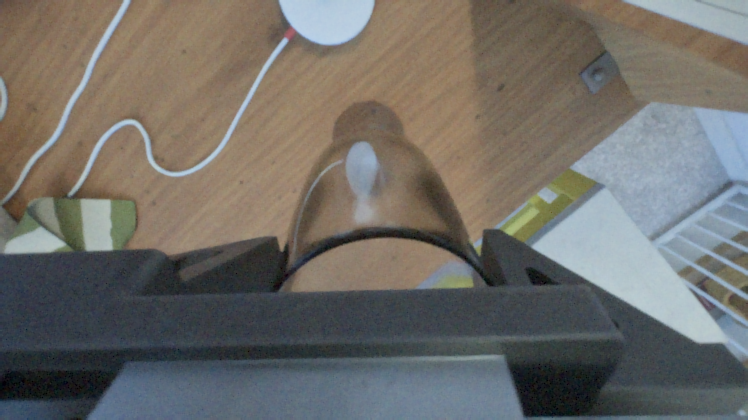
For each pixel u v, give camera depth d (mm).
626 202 1270
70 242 282
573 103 267
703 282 1171
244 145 267
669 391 53
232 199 285
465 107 264
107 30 230
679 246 1285
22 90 244
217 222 292
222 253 73
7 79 241
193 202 284
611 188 1244
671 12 140
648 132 1166
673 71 213
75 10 226
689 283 1109
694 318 499
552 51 251
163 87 248
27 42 232
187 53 240
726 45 125
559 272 75
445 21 240
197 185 278
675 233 1251
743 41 122
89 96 248
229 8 230
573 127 275
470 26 242
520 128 273
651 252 448
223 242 300
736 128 1066
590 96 266
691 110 1143
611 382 54
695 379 53
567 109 269
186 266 71
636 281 466
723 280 1128
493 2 237
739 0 127
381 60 248
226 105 255
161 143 264
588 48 252
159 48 238
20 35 230
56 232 278
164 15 230
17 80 241
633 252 447
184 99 252
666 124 1158
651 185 1247
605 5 158
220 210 288
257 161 273
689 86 211
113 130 256
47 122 253
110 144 262
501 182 291
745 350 905
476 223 305
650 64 225
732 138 1101
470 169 285
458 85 258
